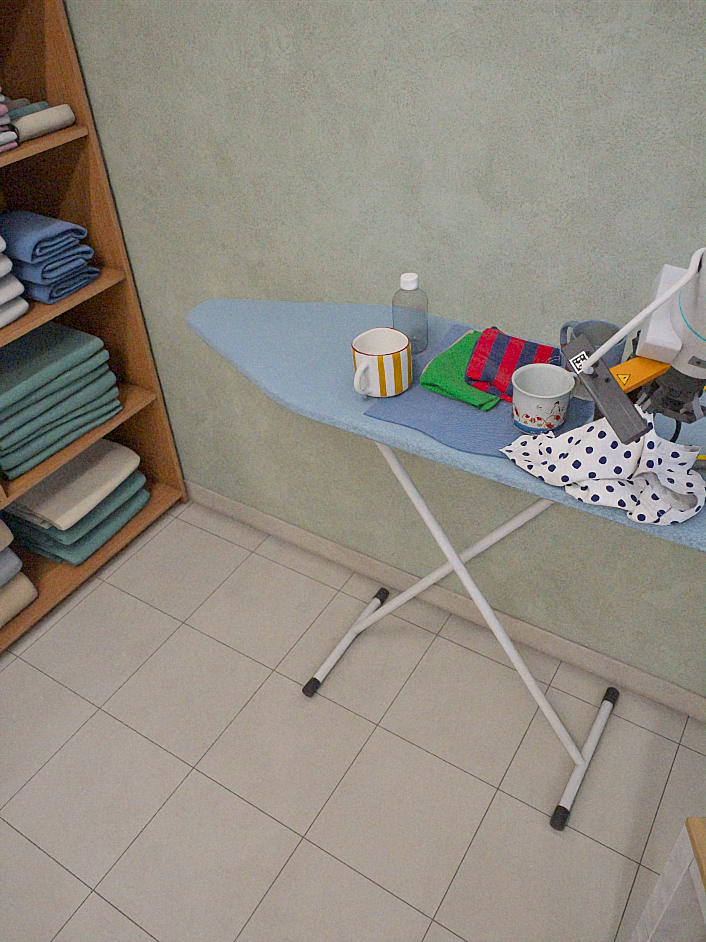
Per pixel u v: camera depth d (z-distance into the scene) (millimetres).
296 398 1255
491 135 1240
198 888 1515
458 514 1793
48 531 2081
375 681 1862
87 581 2166
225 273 1754
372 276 1532
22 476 1872
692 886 925
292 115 1420
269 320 1463
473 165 1286
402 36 1227
